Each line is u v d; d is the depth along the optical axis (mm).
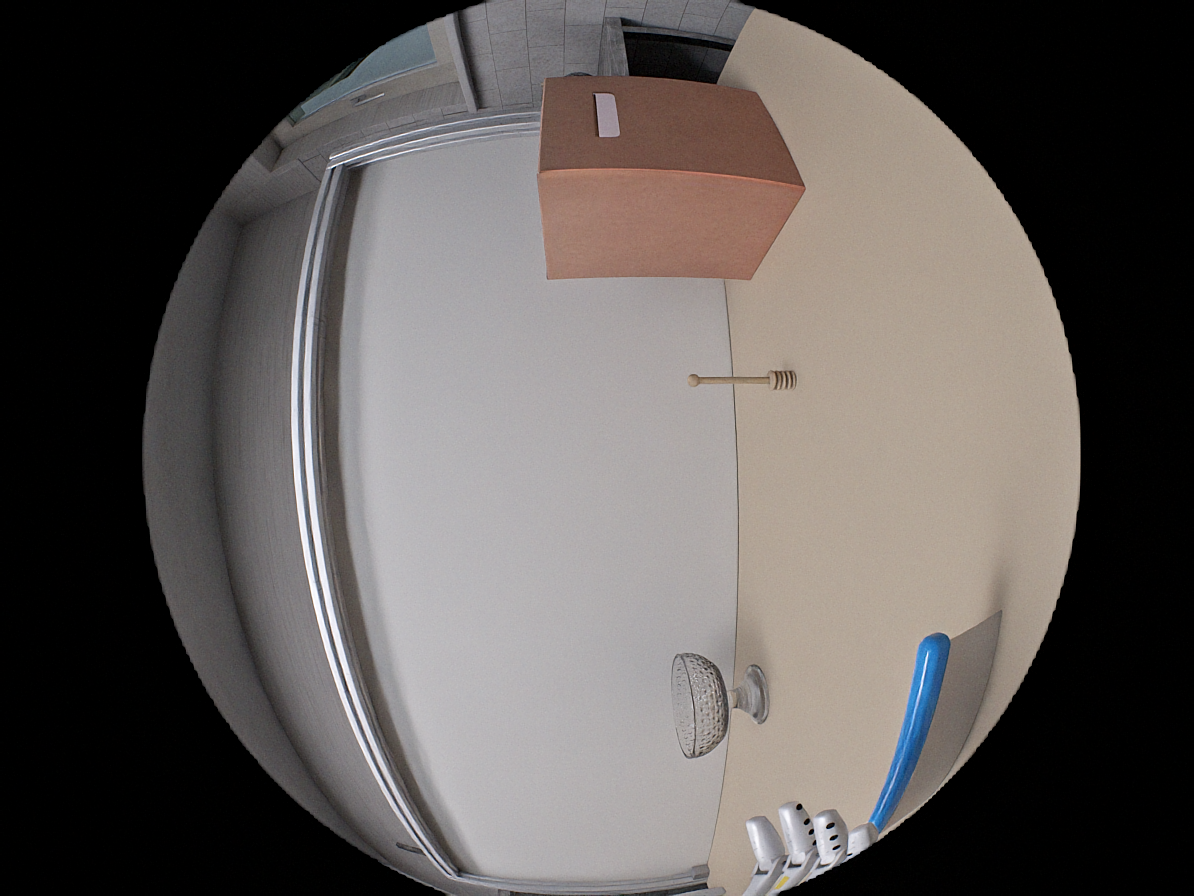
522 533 604
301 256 1303
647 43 820
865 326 296
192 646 833
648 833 643
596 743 625
